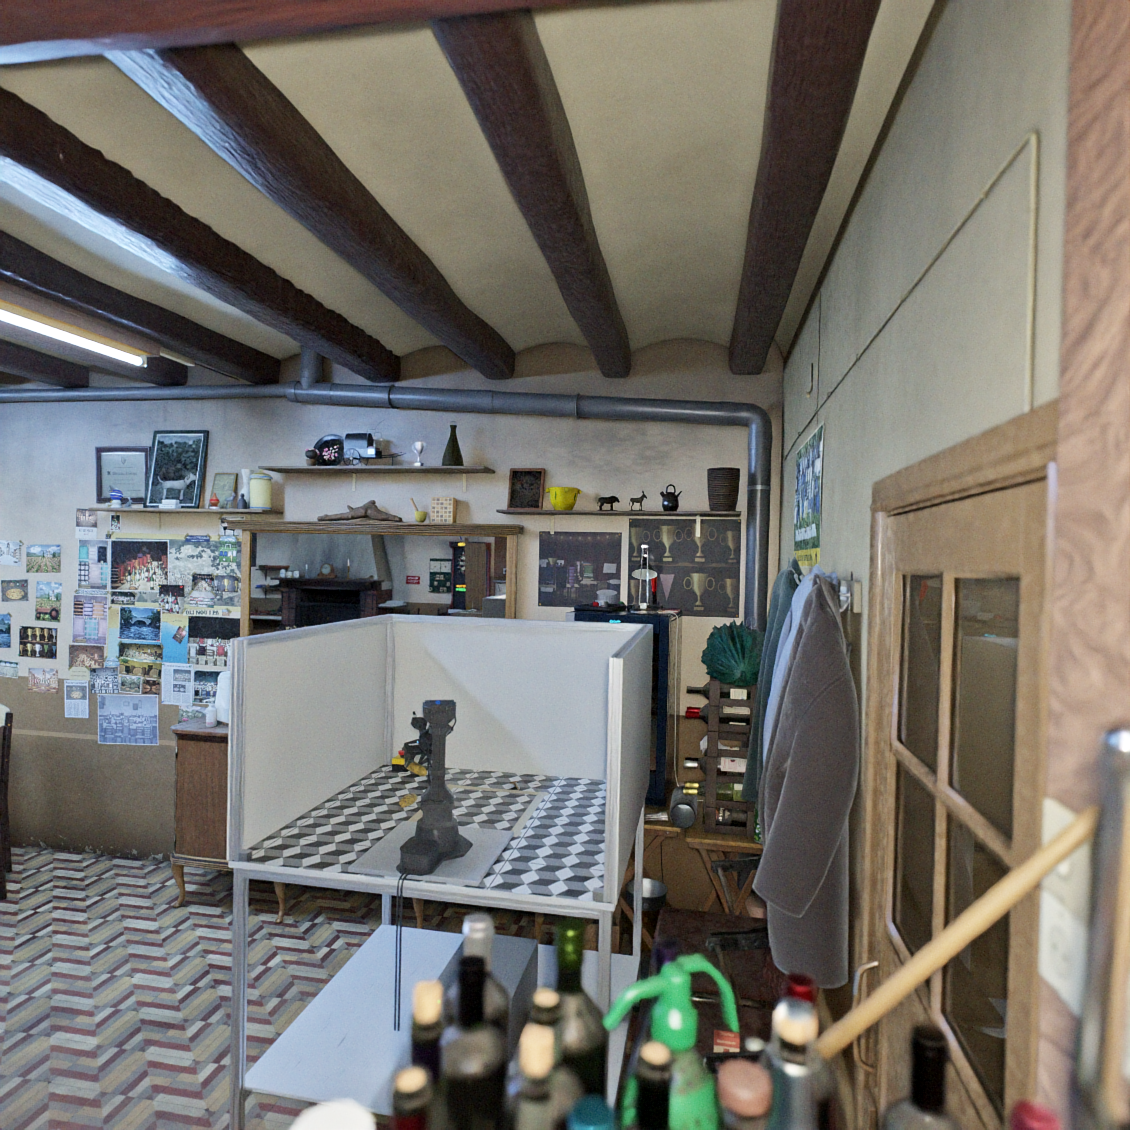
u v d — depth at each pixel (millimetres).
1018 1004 878
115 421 4334
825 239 2377
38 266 2652
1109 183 654
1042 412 819
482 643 3115
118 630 4342
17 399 4367
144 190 2169
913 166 1427
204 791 3670
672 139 1976
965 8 1156
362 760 2976
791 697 1808
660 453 3768
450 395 3831
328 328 3250
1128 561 611
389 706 3166
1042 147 877
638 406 3657
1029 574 878
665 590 3769
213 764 3658
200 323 3481
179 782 3701
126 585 4329
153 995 3001
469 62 1407
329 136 1923
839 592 1970
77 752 4401
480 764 3122
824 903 1775
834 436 2204
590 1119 497
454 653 3139
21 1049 2659
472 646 3124
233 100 1571
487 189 2249
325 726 2678
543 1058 581
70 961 3233
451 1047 715
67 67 1731
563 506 3709
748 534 3592
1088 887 643
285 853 2208
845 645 1861
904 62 1499
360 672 2939
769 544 3676
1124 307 626
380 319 3504
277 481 4152
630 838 2255
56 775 4429
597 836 2402
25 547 4453
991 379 1014
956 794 1135
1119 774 351
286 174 1836
